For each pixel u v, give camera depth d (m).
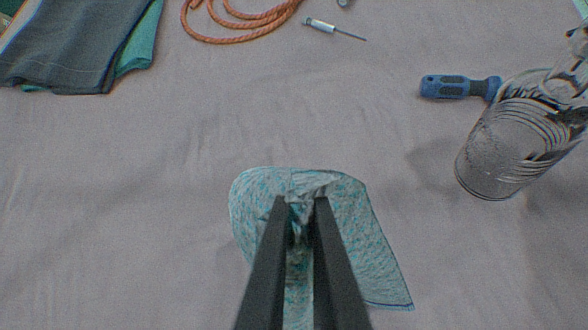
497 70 0.440
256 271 0.052
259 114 0.454
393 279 0.217
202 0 0.604
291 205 0.088
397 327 0.306
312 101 0.454
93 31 0.559
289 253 0.101
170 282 0.353
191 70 0.516
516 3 0.499
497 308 0.303
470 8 0.506
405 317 0.309
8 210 0.427
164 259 0.367
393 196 0.370
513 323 0.296
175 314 0.336
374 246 0.164
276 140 0.429
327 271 0.053
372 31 0.508
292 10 0.548
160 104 0.488
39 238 0.401
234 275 0.349
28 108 0.520
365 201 0.136
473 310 0.305
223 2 0.581
